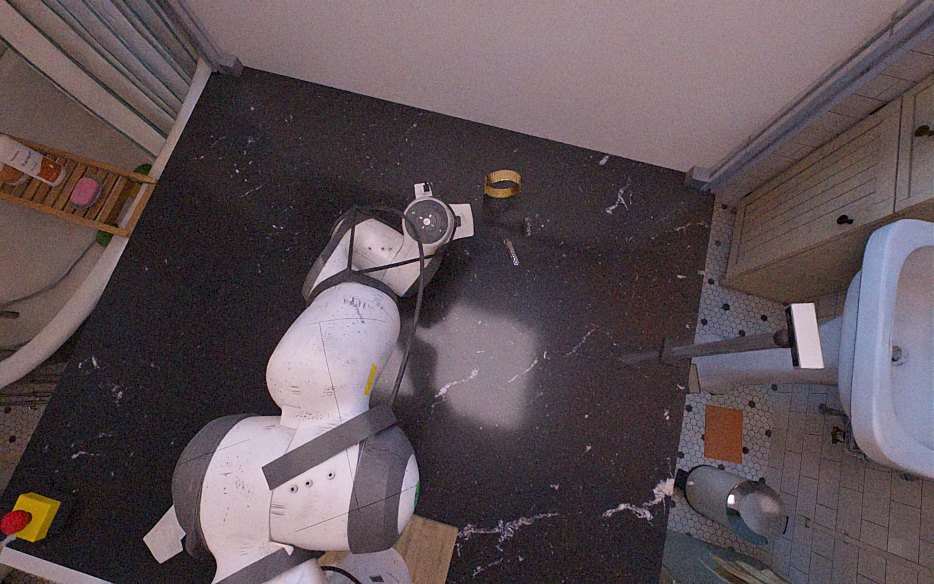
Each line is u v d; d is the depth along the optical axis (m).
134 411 0.840
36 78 1.342
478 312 0.885
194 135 0.990
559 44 0.719
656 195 0.947
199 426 0.833
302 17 0.824
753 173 1.557
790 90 0.681
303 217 0.939
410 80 0.916
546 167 0.965
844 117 1.214
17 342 1.344
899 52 0.542
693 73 0.701
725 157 0.870
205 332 0.878
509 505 0.796
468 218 0.750
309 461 0.319
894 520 1.079
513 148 0.977
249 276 0.906
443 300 0.892
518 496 0.800
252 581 0.292
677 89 0.742
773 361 1.248
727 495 1.296
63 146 1.472
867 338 0.865
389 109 1.004
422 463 0.814
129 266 0.913
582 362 0.859
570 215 0.937
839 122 1.235
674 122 0.820
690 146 0.873
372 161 0.971
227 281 0.904
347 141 0.984
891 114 1.090
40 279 1.476
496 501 0.798
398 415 0.836
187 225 0.935
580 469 0.810
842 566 1.173
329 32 0.843
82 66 1.007
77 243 1.561
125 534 0.787
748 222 1.606
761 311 1.687
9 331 1.351
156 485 0.807
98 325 0.882
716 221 1.780
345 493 0.313
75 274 1.539
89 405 0.844
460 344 0.869
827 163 1.275
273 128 0.993
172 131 1.216
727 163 0.855
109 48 1.054
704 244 0.919
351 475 0.319
